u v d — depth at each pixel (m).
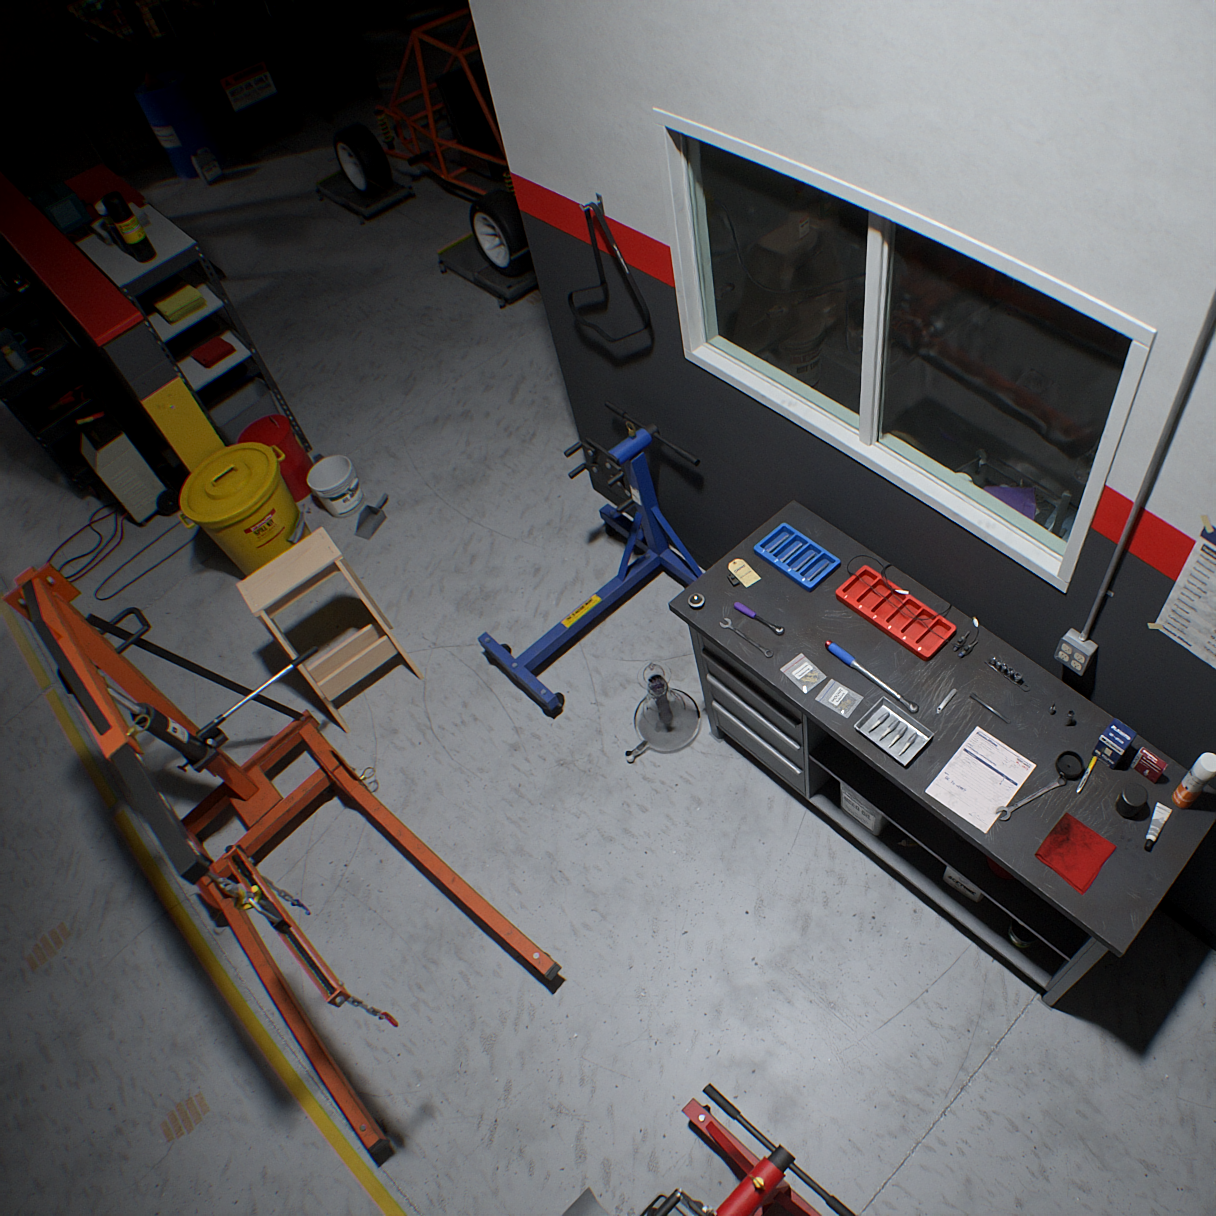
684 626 3.996
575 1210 1.938
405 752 3.653
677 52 2.047
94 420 3.909
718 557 3.965
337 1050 3.036
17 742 3.611
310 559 3.272
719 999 3.201
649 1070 3.067
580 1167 2.891
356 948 3.232
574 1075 3.046
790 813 3.568
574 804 3.561
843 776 3.088
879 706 2.750
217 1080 2.945
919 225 1.978
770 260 3.926
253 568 3.896
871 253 2.185
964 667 2.842
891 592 2.939
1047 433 4.673
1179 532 2.111
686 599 2.948
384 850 3.434
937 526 2.756
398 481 4.428
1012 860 2.529
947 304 4.902
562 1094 3.011
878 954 3.299
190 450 3.653
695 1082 3.053
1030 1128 2.999
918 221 1.971
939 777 2.651
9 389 3.649
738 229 3.873
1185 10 1.270
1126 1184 2.903
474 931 3.289
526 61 2.432
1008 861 2.527
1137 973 3.277
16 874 3.289
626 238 2.768
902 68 1.699
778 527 3.068
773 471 3.174
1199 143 1.424
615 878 3.415
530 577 4.119
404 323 5.112
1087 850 2.541
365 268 5.442
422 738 3.688
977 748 2.701
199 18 5.890
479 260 5.272
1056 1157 2.950
